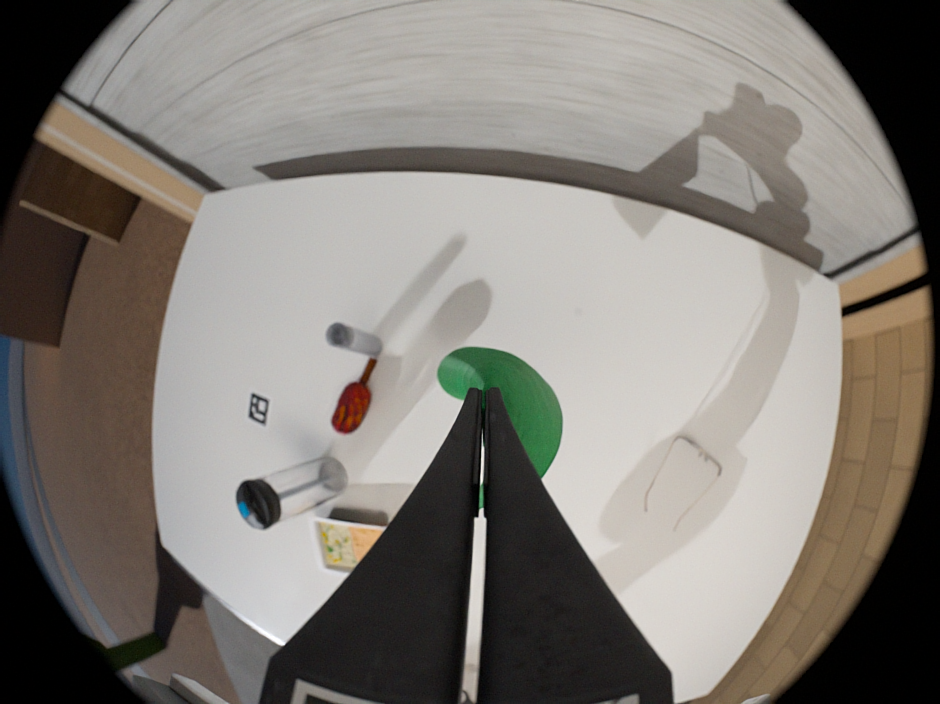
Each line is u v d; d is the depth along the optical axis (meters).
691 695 0.317
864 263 0.349
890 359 0.418
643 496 0.475
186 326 0.709
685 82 0.324
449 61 0.439
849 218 0.309
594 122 0.529
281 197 0.691
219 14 0.224
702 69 0.276
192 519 0.641
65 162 0.953
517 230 0.573
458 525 0.065
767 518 0.400
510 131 0.629
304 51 0.398
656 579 0.441
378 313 0.599
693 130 0.426
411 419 0.564
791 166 0.341
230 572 0.599
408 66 0.459
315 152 0.794
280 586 0.569
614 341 0.520
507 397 0.130
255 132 0.661
